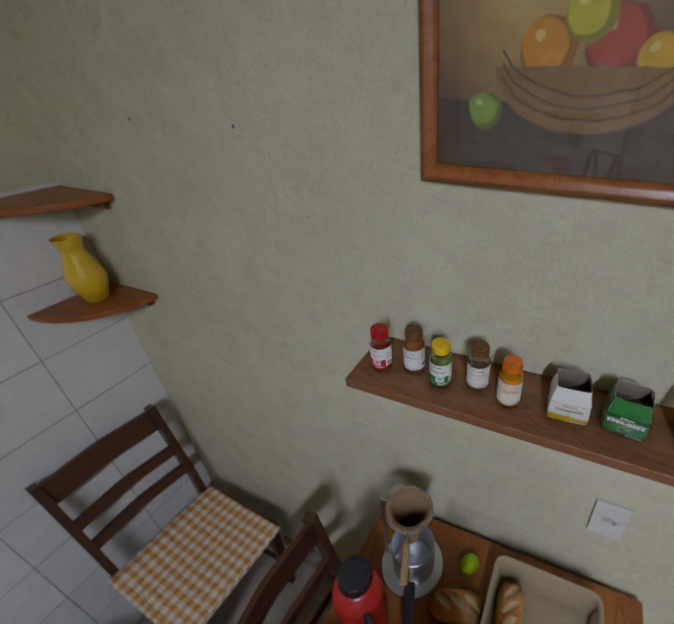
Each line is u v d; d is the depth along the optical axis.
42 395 1.126
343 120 0.662
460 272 0.727
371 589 0.809
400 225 0.724
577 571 1.069
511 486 0.990
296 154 0.731
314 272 0.870
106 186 0.994
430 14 0.518
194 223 0.939
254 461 1.507
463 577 1.038
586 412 0.648
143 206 0.979
